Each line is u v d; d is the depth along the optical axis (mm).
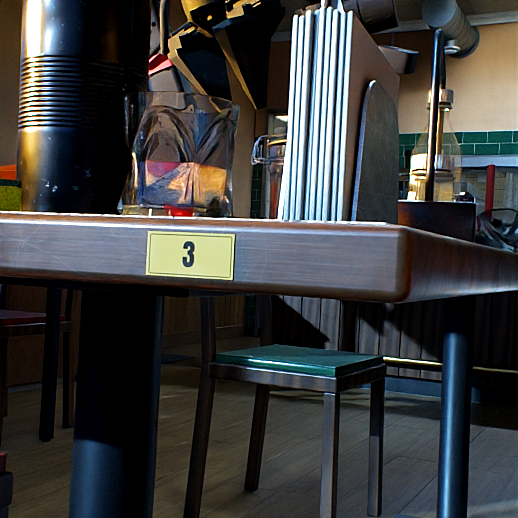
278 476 2753
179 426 3472
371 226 300
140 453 727
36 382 4243
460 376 2079
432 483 2779
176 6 6328
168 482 2616
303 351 2391
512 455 3279
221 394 4331
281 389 4603
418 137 7034
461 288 392
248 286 318
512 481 2875
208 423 2250
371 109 495
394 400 4438
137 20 630
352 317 4809
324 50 466
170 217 346
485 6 6593
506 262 541
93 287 587
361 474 2840
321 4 985
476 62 6850
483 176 7082
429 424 3816
